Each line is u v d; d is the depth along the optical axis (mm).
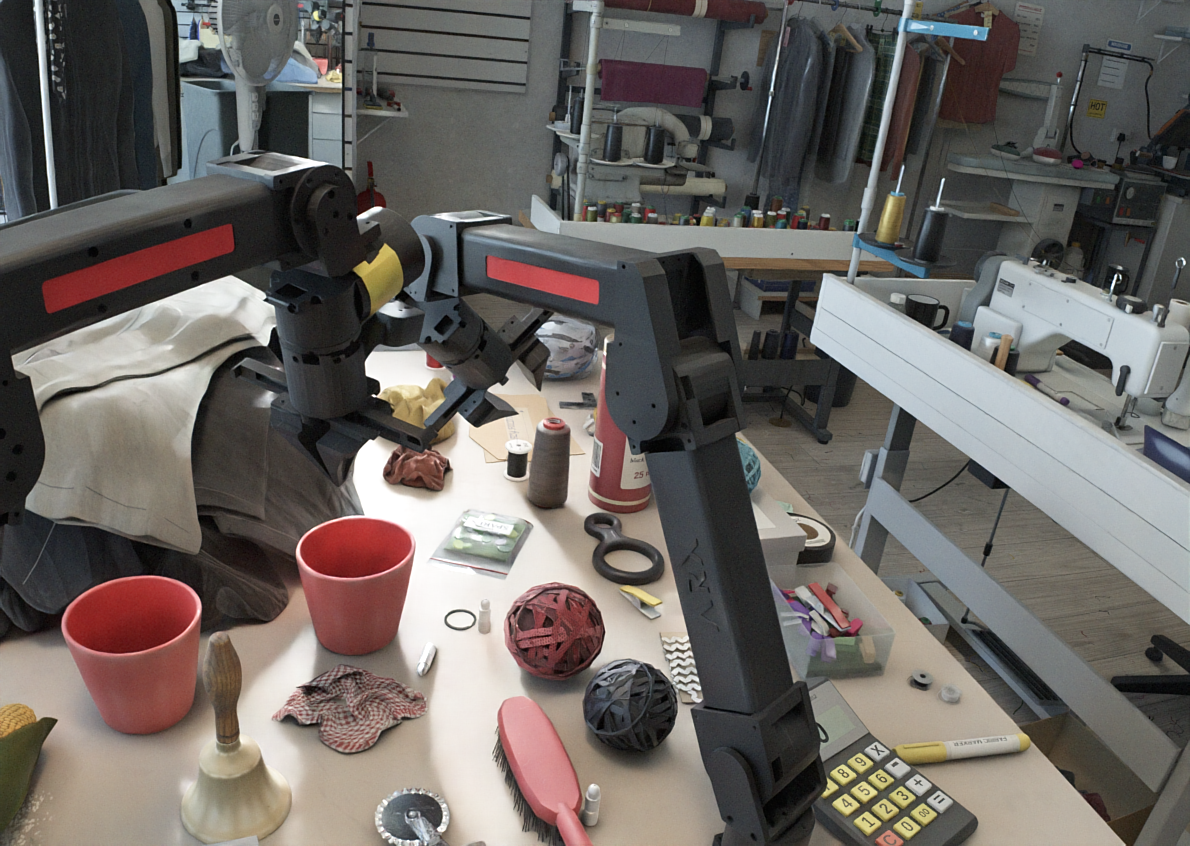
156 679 687
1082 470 1401
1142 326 1642
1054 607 2522
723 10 4112
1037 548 2822
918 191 4909
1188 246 5262
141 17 2899
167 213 476
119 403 777
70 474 744
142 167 3056
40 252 415
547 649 793
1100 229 5583
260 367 704
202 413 924
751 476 1000
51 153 2443
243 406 962
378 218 655
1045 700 1934
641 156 3010
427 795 685
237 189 519
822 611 910
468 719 776
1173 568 1235
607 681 749
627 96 4214
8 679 746
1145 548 1284
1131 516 1309
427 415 1222
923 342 1774
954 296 2228
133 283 467
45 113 2393
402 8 4081
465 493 1127
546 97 4443
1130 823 1610
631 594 962
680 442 626
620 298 579
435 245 726
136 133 3003
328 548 864
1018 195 5108
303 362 630
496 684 819
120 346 909
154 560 841
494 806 694
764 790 603
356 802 682
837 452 3328
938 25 1755
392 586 809
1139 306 1679
